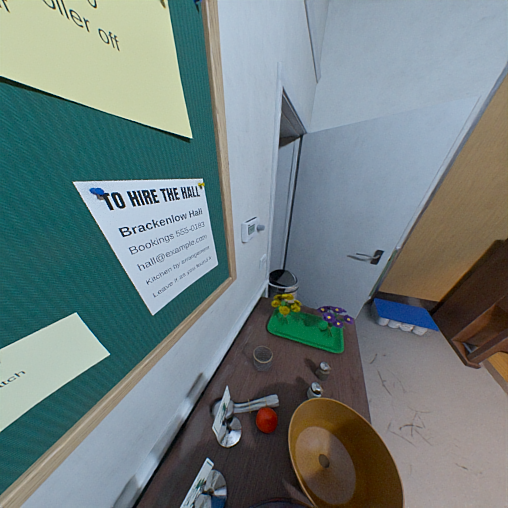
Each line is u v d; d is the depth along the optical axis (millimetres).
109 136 185
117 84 180
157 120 225
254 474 394
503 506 745
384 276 1758
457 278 1542
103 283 213
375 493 335
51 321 176
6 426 161
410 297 1797
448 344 1467
